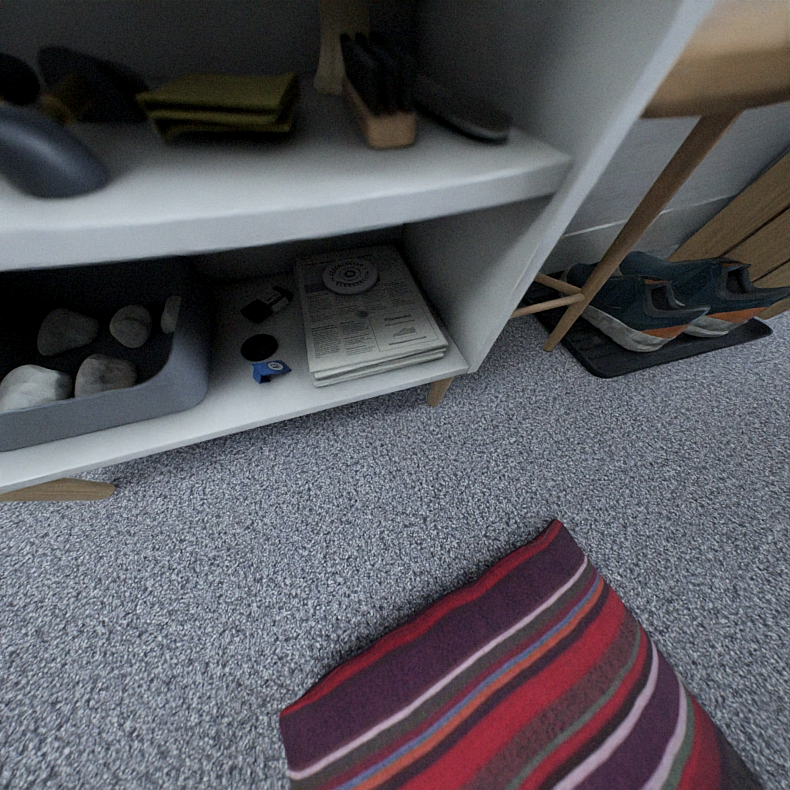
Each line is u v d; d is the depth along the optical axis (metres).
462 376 0.549
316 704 0.262
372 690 0.258
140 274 0.389
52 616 0.353
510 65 0.194
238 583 0.361
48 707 0.314
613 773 0.221
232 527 0.398
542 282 0.489
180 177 0.155
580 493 0.419
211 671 0.320
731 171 0.644
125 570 0.375
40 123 0.128
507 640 0.267
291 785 0.244
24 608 0.359
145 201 0.138
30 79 0.223
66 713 0.311
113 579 0.370
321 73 0.257
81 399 0.248
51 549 0.392
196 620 0.343
